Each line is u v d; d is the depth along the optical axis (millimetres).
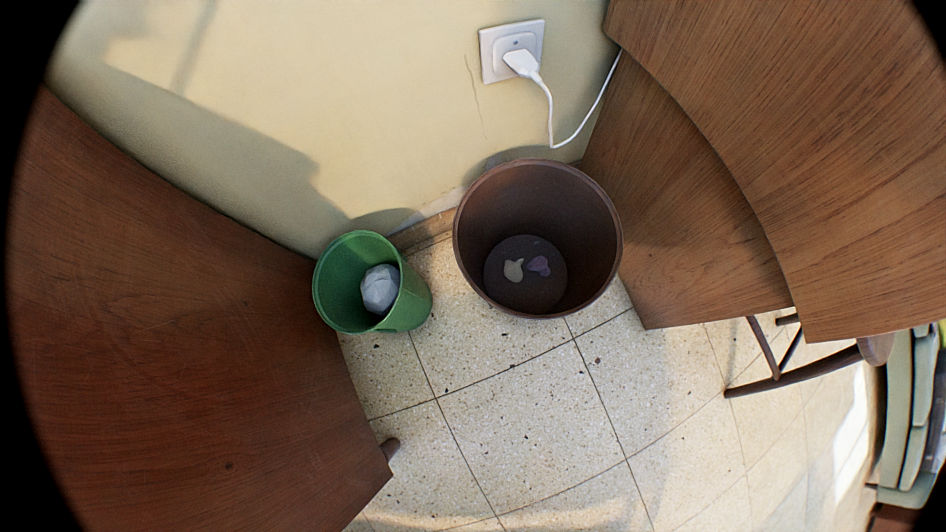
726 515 427
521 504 500
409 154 393
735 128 181
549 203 514
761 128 153
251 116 200
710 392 545
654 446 521
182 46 83
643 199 430
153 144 128
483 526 484
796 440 459
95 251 62
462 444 545
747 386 462
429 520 488
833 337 126
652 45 217
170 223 168
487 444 544
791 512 362
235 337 234
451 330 612
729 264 292
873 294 80
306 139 273
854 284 100
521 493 508
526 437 546
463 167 483
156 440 78
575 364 585
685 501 465
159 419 91
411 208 533
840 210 103
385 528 477
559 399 566
